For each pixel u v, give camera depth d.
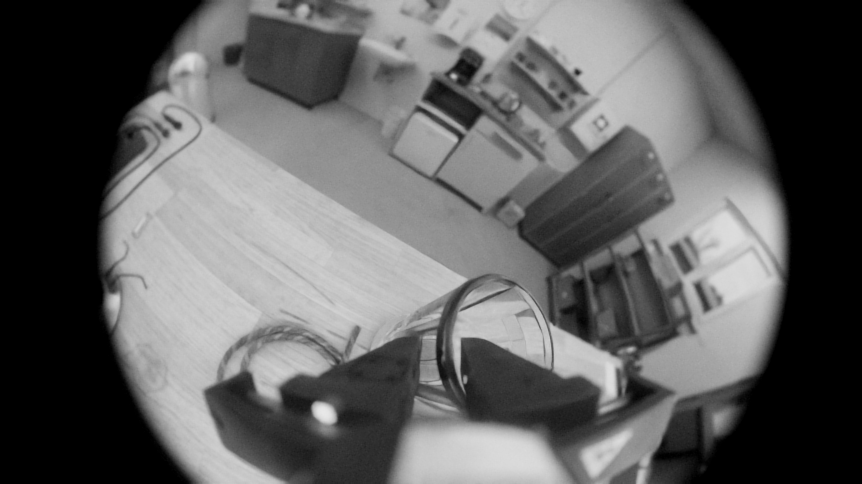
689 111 0.868
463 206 2.033
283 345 0.165
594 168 1.628
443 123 1.643
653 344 1.032
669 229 1.306
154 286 0.084
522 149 1.491
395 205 1.561
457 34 1.158
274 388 0.136
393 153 1.781
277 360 0.153
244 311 0.154
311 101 1.444
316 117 1.549
